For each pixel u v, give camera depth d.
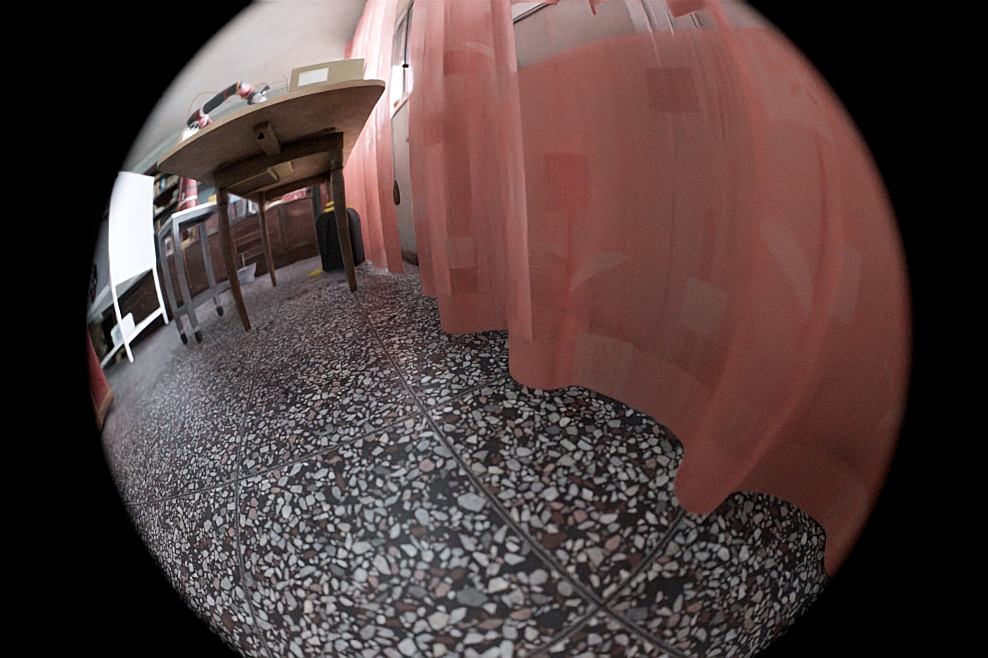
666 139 0.226
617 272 0.343
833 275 0.076
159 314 1.235
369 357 0.620
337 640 0.100
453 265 0.565
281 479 0.293
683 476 0.244
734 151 0.156
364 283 1.220
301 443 0.368
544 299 0.368
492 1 0.178
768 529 0.155
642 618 0.133
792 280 0.107
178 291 1.423
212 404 0.416
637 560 0.203
